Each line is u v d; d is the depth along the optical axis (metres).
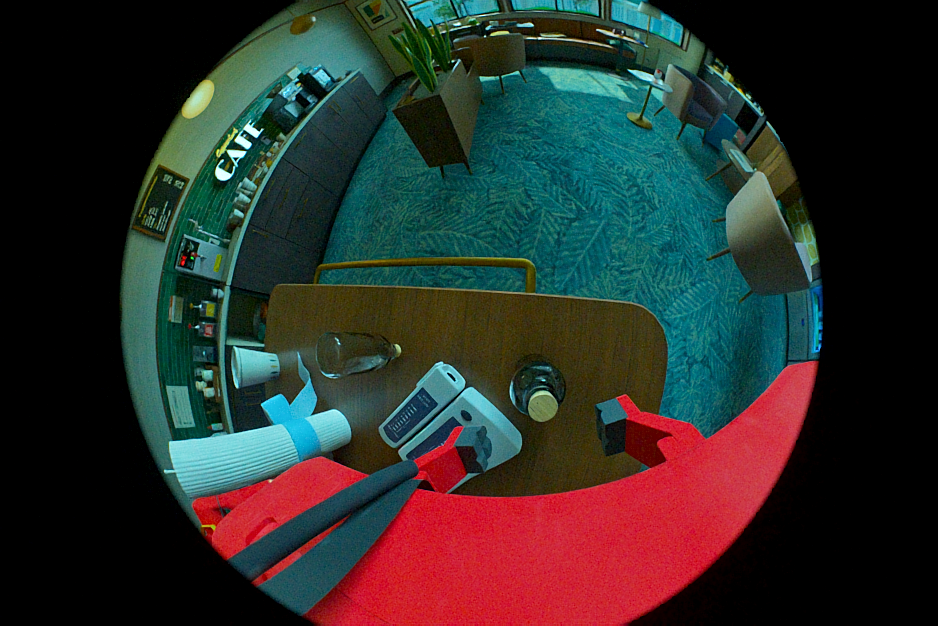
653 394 0.144
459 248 1.225
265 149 0.888
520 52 0.896
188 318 0.508
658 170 0.903
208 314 0.618
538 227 1.111
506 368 0.192
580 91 1.173
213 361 0.621
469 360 0.203
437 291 0.223
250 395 0.827
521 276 1.100
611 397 0.159
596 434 0.156
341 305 0.264
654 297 0.867
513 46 0.807
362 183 1.646
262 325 1.041
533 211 1.133
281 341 0.313
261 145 0.821
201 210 0.481
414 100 0.683
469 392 0.179
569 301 0.185
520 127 1.263
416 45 0.408
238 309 1.045
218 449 0.052
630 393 0.153
